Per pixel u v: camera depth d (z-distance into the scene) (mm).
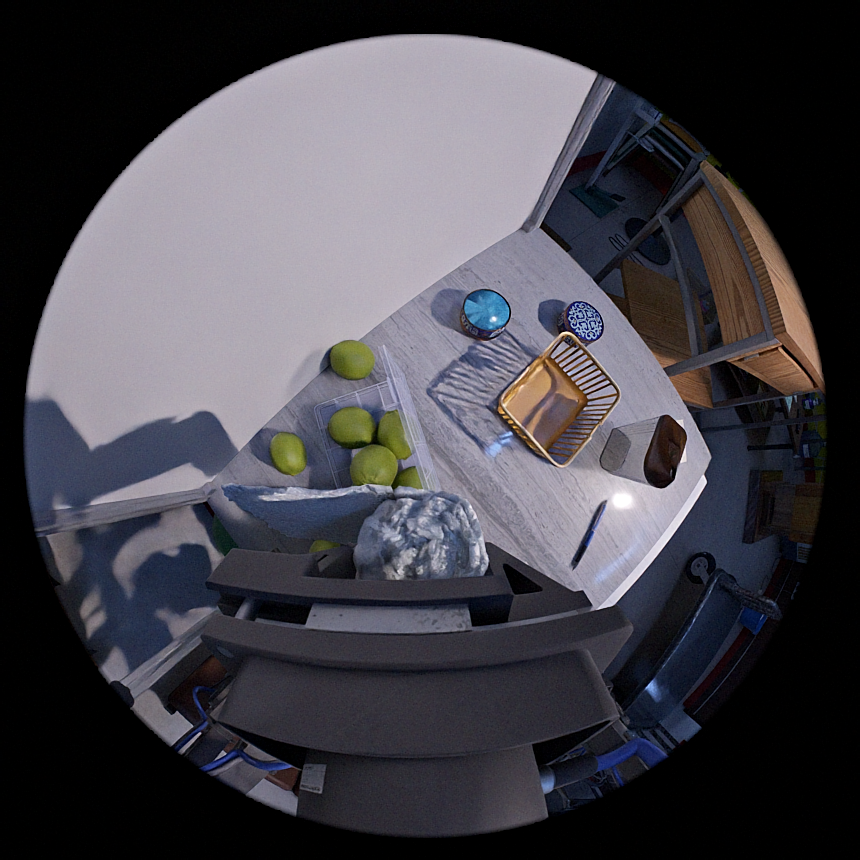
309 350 361
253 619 58
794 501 786
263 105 73
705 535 1172
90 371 116
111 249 77
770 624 839
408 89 111
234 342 238
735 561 1167
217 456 381
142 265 105
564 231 1247
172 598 545
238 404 327
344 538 198
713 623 852
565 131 231
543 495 438
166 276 128
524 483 438
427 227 299
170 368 192
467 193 279
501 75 116
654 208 1300
